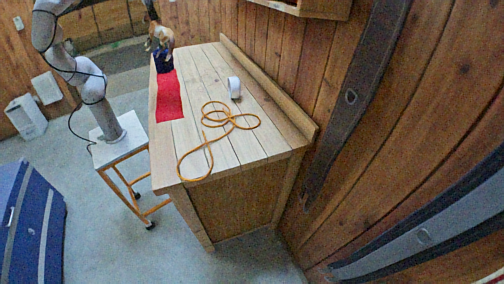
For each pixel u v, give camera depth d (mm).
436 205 249
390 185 412
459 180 208
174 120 724
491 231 154
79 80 585
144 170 1590
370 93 340
